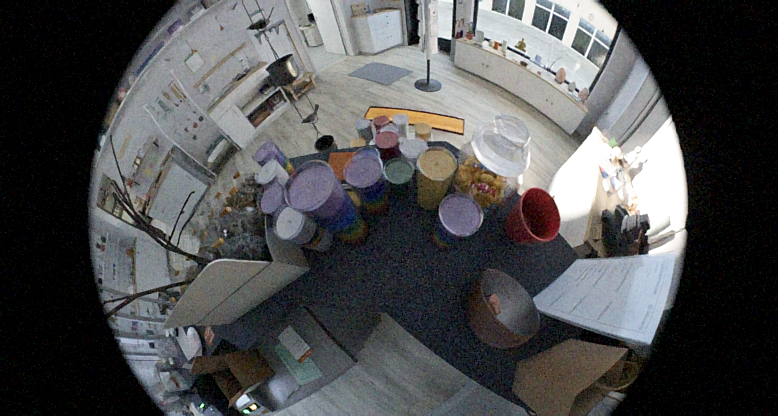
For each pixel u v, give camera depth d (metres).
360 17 1.862
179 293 1.295
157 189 1.081
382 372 1.053
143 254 1.031
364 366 1.083
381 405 0.927
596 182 0.498
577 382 0.079
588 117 1.275
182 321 0.161
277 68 0.255
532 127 1.671
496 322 0.185
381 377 1.036
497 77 1.843
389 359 1.091
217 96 1.440
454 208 0.248
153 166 1.038
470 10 1.342
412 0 1.738
